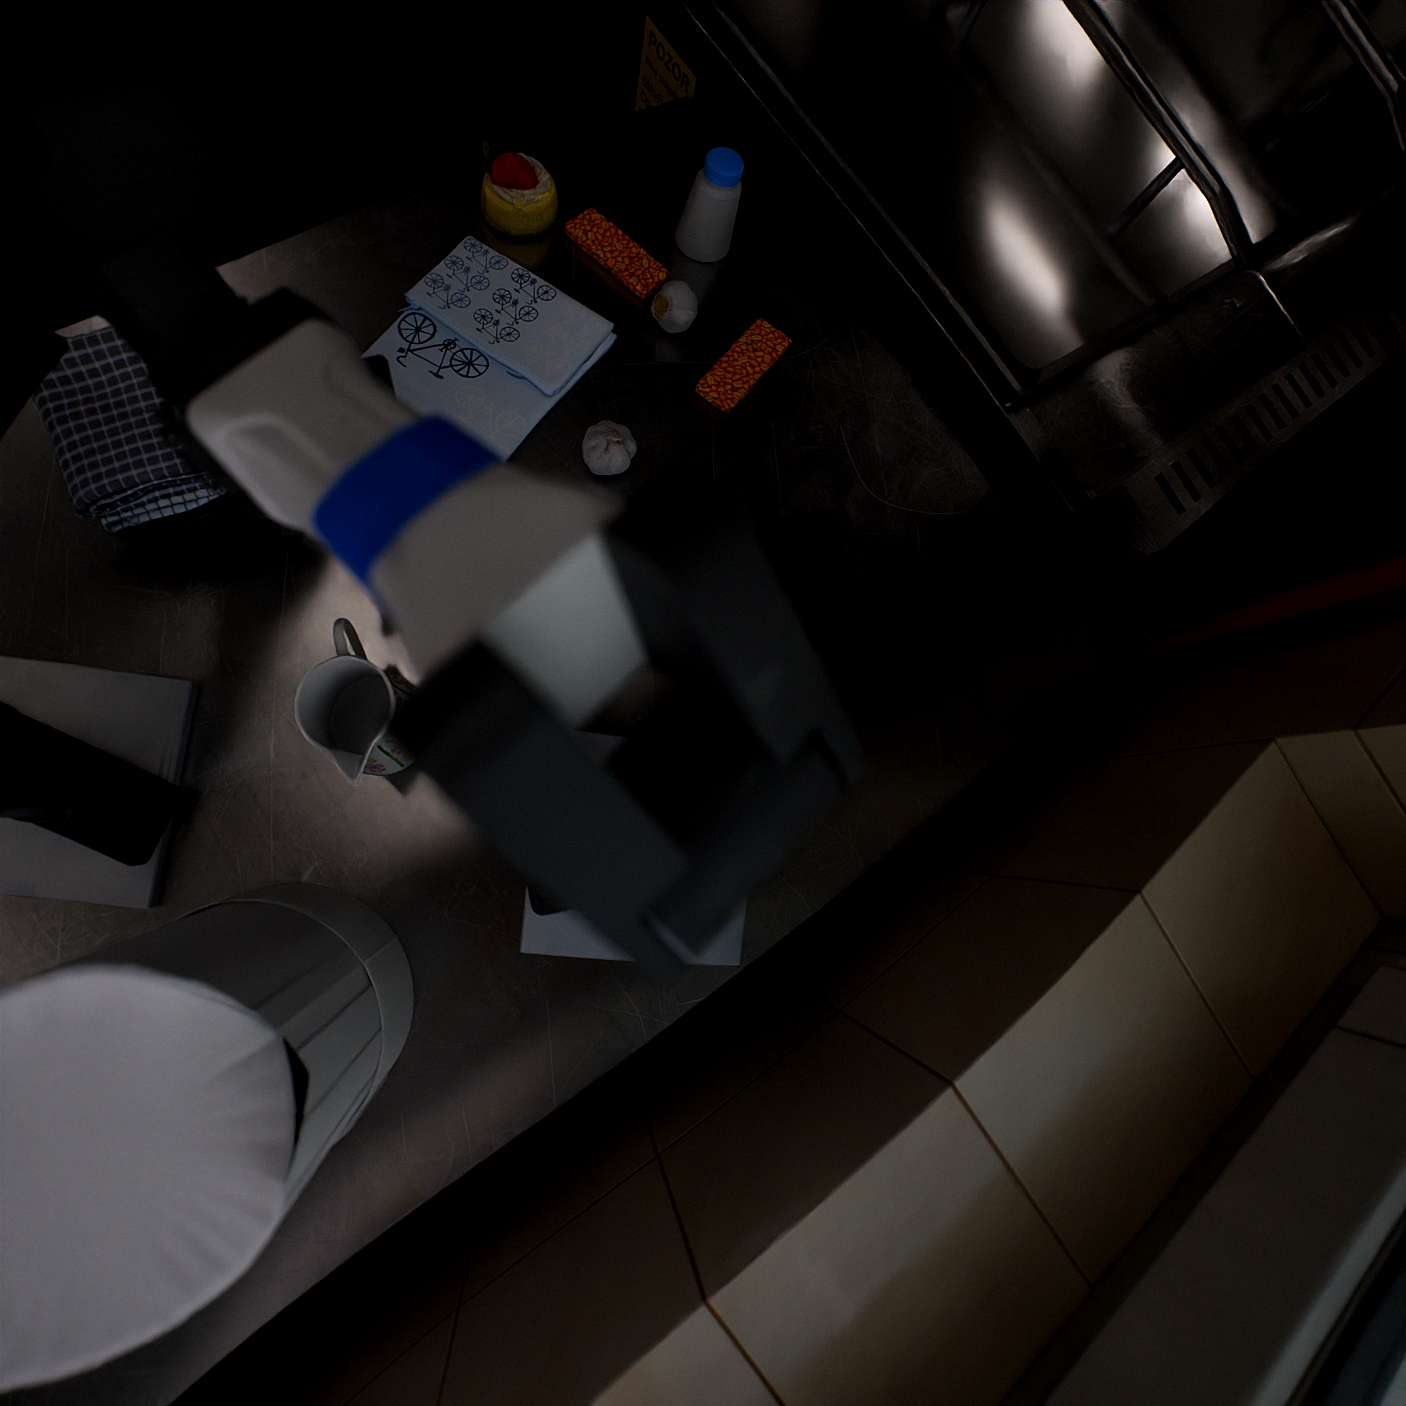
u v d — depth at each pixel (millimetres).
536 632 161
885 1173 422
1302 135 911
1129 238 790
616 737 590
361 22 1623
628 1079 767
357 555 169
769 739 178
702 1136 565
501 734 135
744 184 741
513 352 628
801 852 622
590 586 166
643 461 654
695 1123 592
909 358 804
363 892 539
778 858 198
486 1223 626
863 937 750
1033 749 945
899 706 667
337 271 621
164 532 549
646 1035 567
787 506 677
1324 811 548
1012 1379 415
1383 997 469
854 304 741
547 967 560
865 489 700
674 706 204
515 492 167
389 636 578
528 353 632
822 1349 394
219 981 299
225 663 544
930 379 797
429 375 613
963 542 715
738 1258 403
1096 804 674
